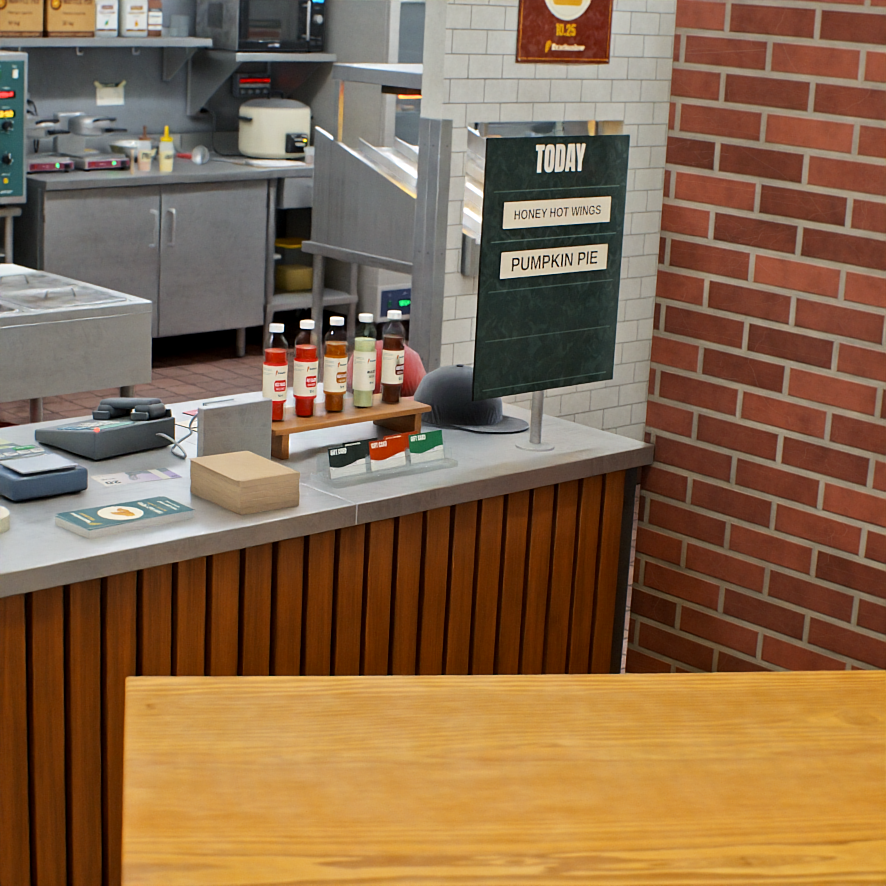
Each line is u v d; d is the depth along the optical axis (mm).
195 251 8532
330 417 3644
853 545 3483
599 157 3669
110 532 3039
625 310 6779
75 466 3248
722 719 2421
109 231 8191
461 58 5970
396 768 2223
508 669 3699
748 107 3528
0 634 2871
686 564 3799
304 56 9097
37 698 2944
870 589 3467
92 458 3474
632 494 3872
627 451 3765
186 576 3098
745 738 2362
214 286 8649
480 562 3576
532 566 3681
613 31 6421
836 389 3466
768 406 3590
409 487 3412
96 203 8113
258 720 2344
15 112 7732
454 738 2320
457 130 6027
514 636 3690
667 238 3722
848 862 2028
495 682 2513
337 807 2110
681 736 2359
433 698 2446
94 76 8848
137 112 9059
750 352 3605
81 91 8818
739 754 2311
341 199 6589
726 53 3549
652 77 6608
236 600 3183
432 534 3471
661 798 2175
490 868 1982
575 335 3734
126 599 3023
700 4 3578
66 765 3034
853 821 2132
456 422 3878
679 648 3842
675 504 3800
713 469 3713
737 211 3582
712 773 2251
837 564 3516
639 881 1967
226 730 2307
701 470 3737
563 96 6323
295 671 3311
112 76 8916
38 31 8294
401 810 2111
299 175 8854
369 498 3328
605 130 6623
